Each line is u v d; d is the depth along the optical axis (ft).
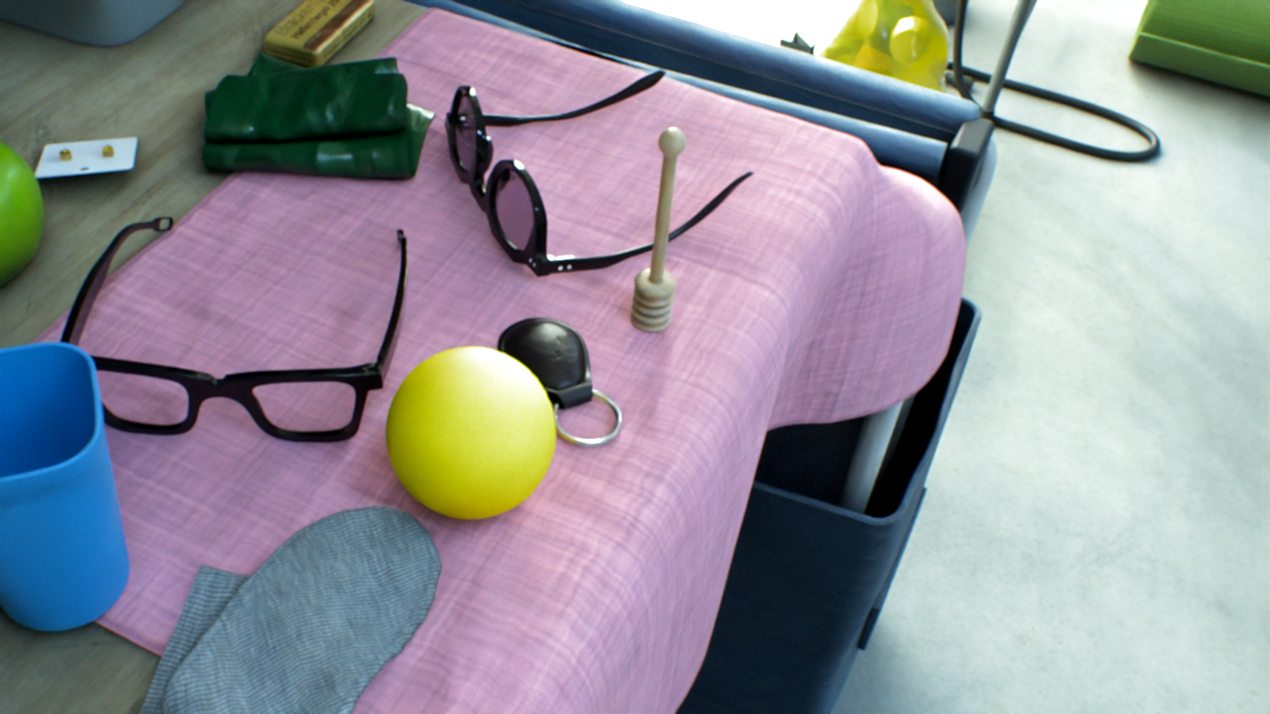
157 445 1.823
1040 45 7.957
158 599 1.639
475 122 2.188
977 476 5.389
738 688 3.972
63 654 1.582
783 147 2.397
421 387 1.630
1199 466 5.488
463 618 1.623
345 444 1.841
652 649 1.865
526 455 1.629
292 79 2.300
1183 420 5.681
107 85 2.476
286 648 1.541
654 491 1.805
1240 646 4.838
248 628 1.571
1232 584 5.045
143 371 1.724
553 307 2.072
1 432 1.551
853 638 3.650
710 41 3.369
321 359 1.964
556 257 2.160
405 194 2.257
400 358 1.972
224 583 1.647
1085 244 6.551
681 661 2.135
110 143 2.323
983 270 6.364
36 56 2.536
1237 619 4.926
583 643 1.634
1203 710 4.632
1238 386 5.853
